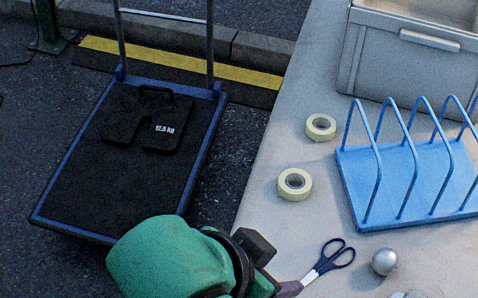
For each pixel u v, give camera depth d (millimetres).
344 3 1289
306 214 798
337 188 846
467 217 829
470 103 967
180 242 310
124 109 1698
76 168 1504
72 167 1503
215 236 387
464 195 846
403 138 903
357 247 764
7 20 2235
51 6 2031
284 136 917
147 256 294
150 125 1695
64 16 2223
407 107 1011
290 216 791
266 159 871
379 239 781
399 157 892
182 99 1778
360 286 714
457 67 924
